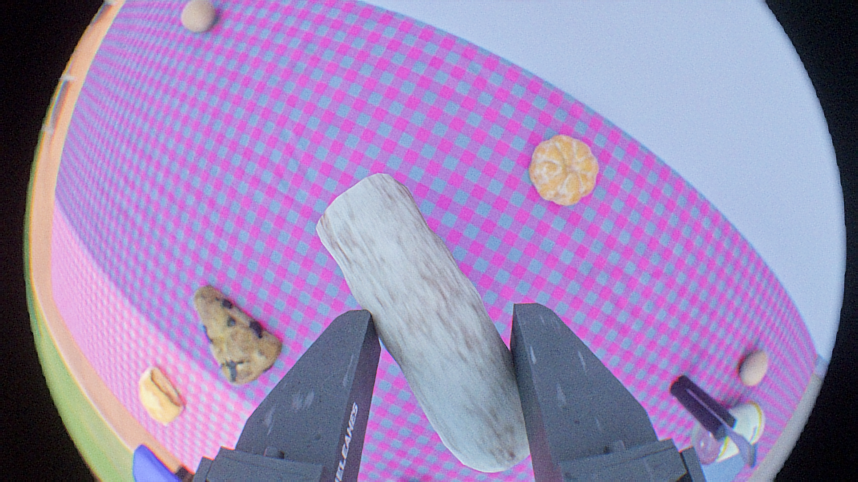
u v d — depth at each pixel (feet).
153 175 0.988
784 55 0.193
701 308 0.938
